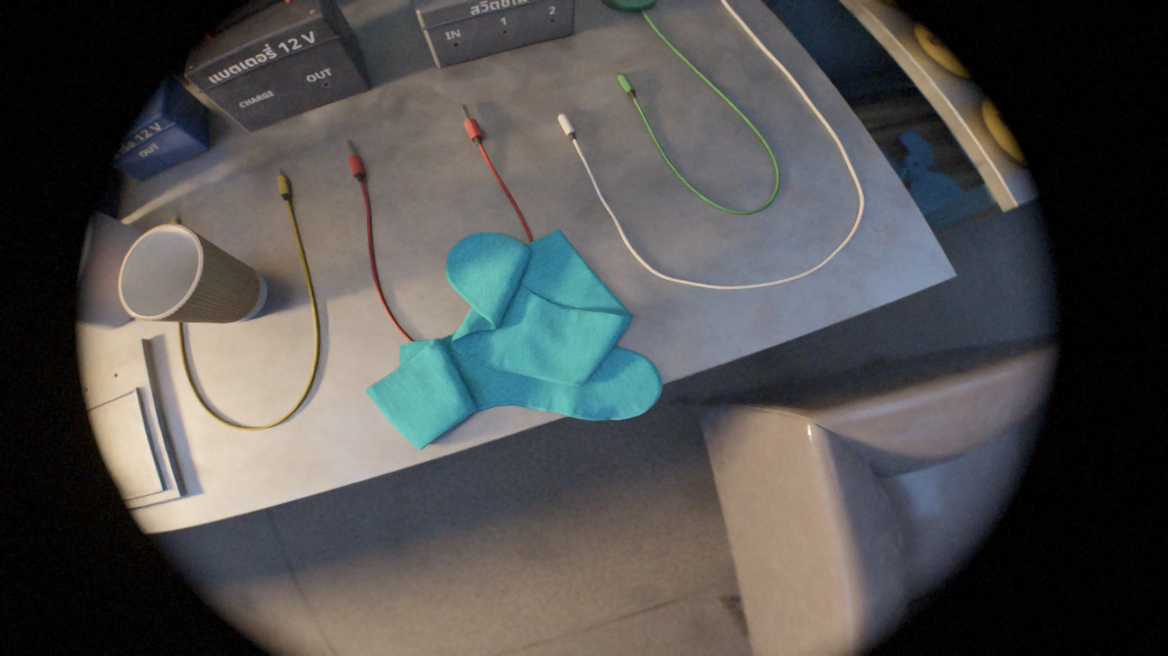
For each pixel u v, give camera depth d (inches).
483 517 44.50
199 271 12.79
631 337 16.77
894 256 17.52
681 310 17.00
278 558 43.18
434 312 16.96
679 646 41.56
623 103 18.96
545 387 16.25
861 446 19.55
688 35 19.89
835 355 48.11
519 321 16.57
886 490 27.12
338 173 18.23
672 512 44.65
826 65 45.91
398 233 17.64
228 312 15.07
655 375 16.34
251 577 42.58
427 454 15.85
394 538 43.93
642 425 46.52
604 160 18.34
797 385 30.60
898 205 18.03
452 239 17.59
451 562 43.47
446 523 44.33
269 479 15.58
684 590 42.90
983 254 50.87
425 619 42.11
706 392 47.26
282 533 43.80
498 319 16.26
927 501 26.41
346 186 18.10
